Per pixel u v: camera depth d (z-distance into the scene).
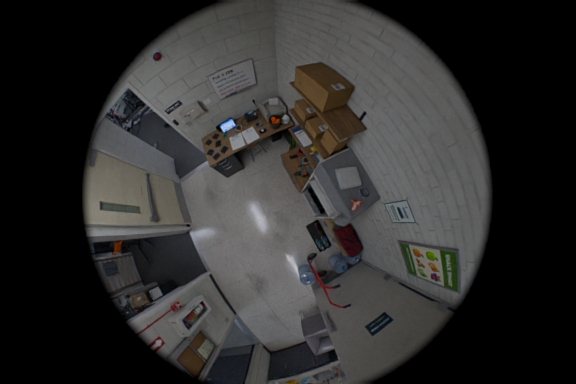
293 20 0.552
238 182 2.508
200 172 2.536
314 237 2.347
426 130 0.401
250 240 2.322
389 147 0.701
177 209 2.040
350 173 1.002
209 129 1.805
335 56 0.597
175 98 1.000
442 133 0.325
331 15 0.343
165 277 2.074
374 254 1.503
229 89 1.339
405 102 0.428
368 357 0.465
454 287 0.353
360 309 1.052
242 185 2.498
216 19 0.459
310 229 2.372
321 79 0.647
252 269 2.225
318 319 1.659
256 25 0.676
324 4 0.292
